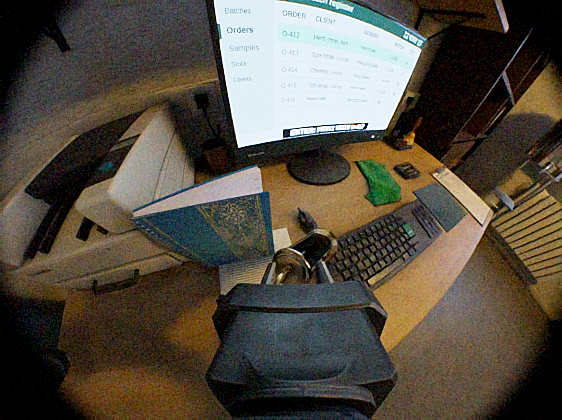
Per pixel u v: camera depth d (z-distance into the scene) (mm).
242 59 191
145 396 120
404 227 333
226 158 438
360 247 301
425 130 679
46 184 126
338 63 242
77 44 134
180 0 177
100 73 202
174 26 213
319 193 425
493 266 901
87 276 169
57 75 145
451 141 566
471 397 348
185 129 430
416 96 620
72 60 147
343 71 259
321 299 80
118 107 260
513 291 713
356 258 287
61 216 145
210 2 114
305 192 424
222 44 163
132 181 147
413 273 283
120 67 219
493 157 948
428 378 490
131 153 154
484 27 205
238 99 242
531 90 477
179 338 193
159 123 245
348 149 587
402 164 527
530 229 674
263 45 183
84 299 189
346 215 381
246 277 277
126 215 134
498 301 694
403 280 274
